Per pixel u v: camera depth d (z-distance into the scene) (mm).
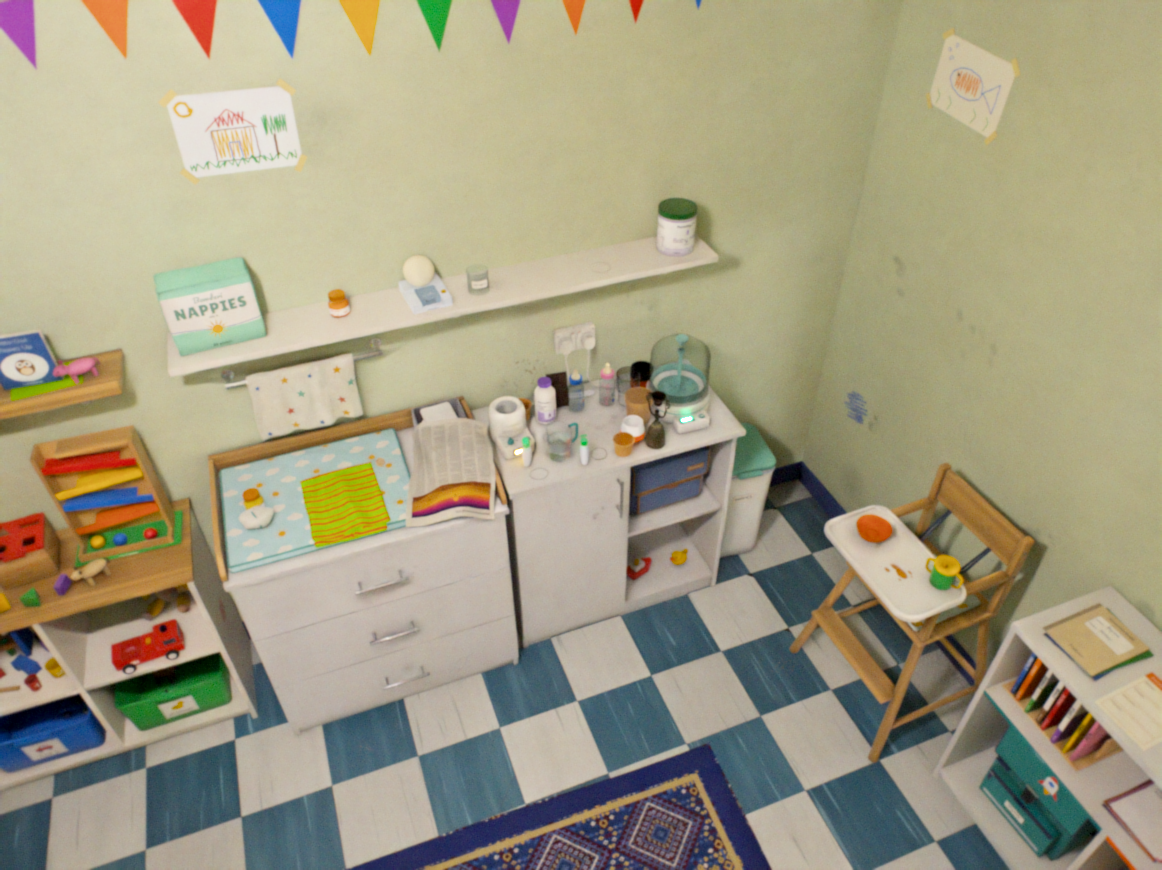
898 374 3141
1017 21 2294
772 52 2613
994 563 2900
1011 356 2605
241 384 2579
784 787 2878
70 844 2755
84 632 2839
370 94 2264
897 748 2980
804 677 3201
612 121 2563
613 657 3277
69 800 2866
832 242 3187
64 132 2061
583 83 2457
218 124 2173
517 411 2818
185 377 2575
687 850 2721
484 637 3046
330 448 2838
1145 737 2077
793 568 3602
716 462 3170
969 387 2808
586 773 2923
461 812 2824
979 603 2744
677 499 3212
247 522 2510
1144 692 2171
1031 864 2613
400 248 2569
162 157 2175
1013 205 2458
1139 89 2023
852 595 3491
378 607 2744
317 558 2516
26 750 2813
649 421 2979
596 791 2869
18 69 1949
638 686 3179
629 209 2777
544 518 2859
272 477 2735
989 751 2895
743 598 3485
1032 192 2385
